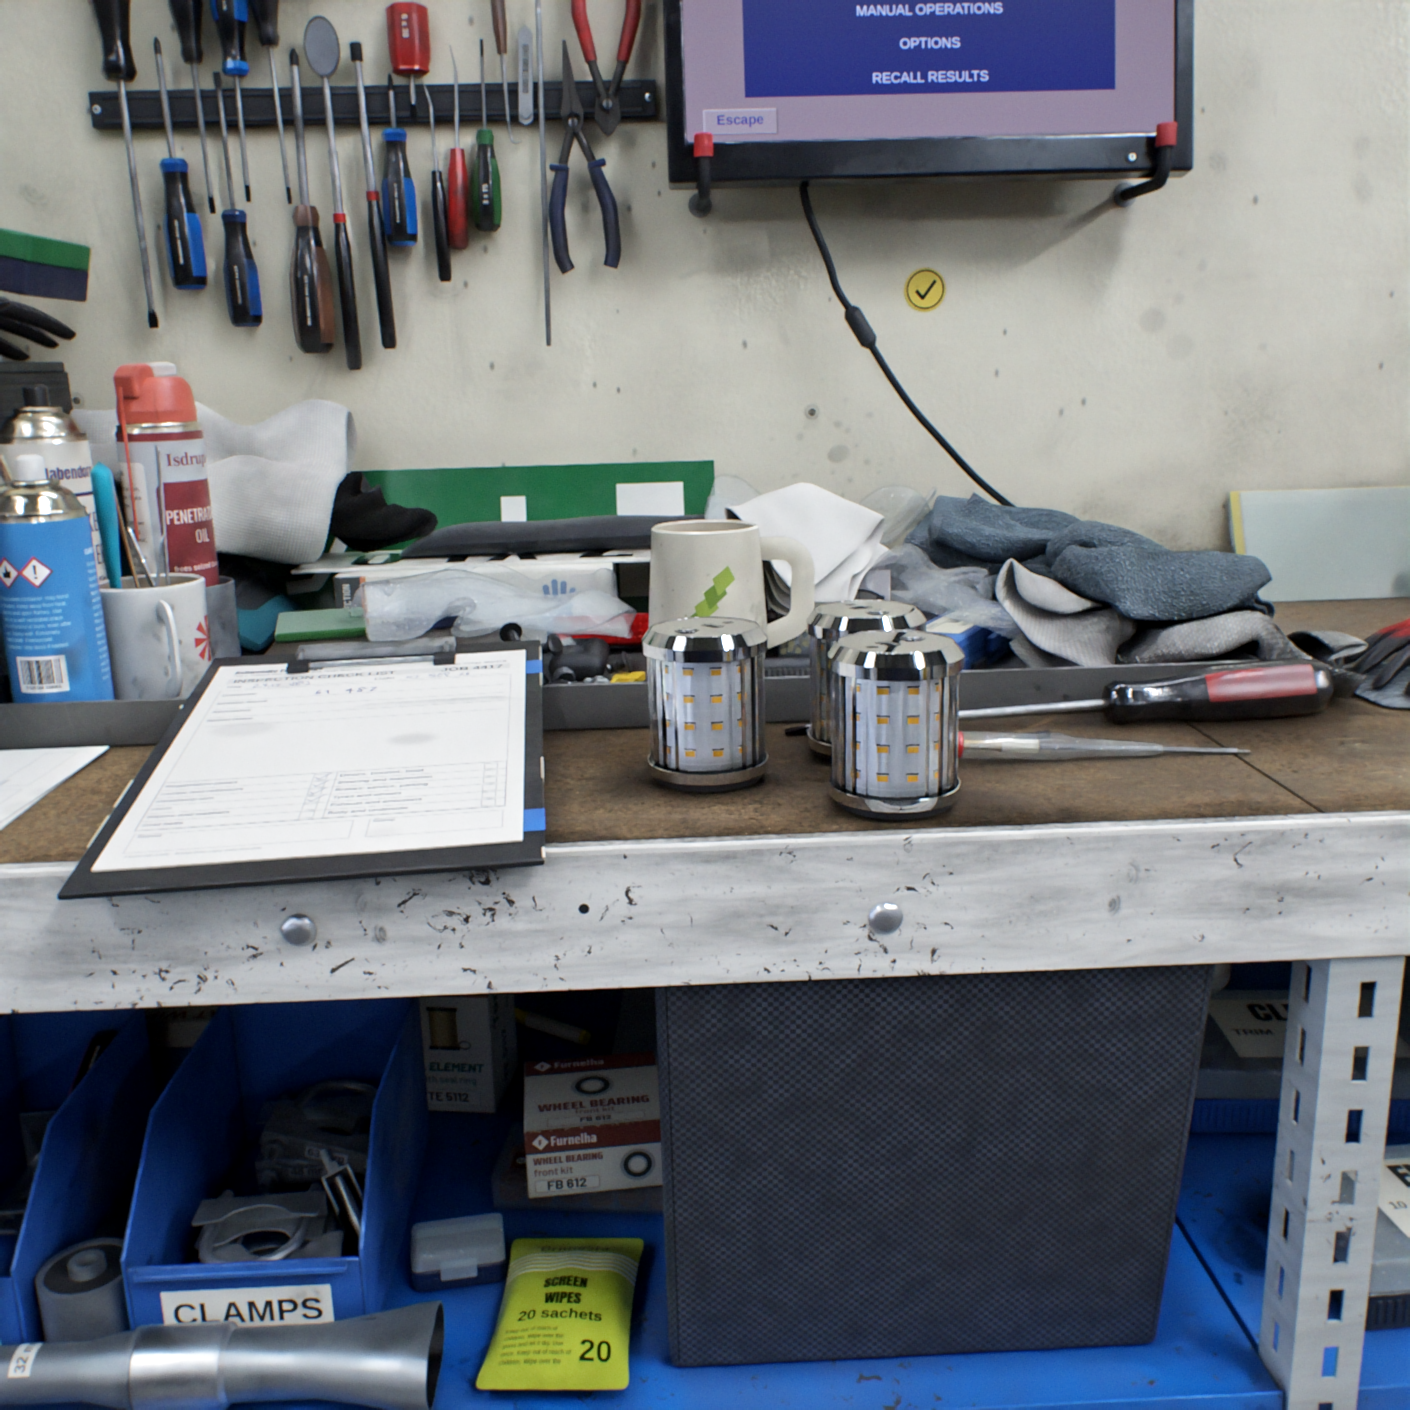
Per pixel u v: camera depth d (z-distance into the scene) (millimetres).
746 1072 735
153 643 960
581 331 1267
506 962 697
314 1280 835
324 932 689
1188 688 883
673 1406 794
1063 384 1295
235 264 1213
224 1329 800
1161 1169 774
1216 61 1230
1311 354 1297
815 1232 782
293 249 1217
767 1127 750
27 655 897
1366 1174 750
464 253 1246
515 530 1206
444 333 1263
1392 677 933
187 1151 941
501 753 787
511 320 1262
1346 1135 1047
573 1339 817
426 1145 1059
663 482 1296
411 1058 1010
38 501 882
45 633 895
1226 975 1287
